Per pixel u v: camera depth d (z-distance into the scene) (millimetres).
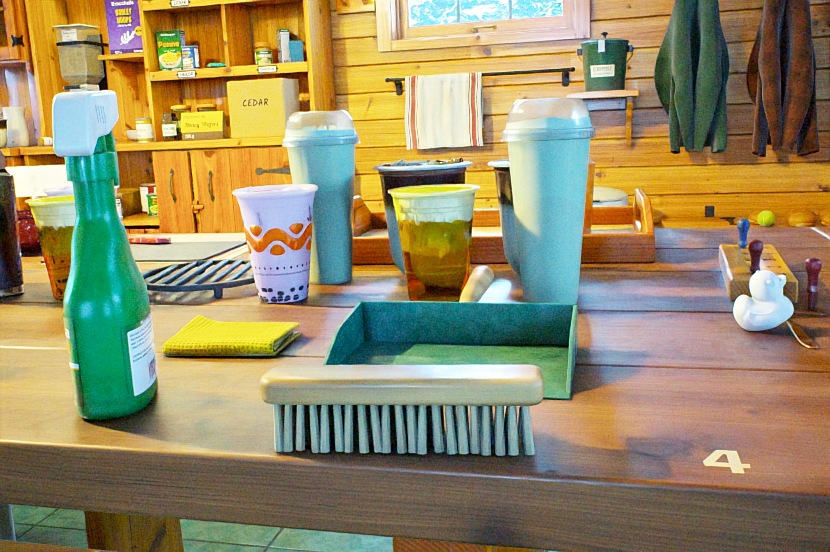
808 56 3220
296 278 883
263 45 3751
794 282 778
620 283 910
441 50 3736
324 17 3743
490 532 452
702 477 427
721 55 3337
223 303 901
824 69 3373
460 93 3672
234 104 3570
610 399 548
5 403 596
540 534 445
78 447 510
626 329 720
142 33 3755
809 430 481
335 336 644
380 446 474
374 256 1094
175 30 3795
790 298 782
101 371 541
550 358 640
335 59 3865
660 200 3632
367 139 3904
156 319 840
